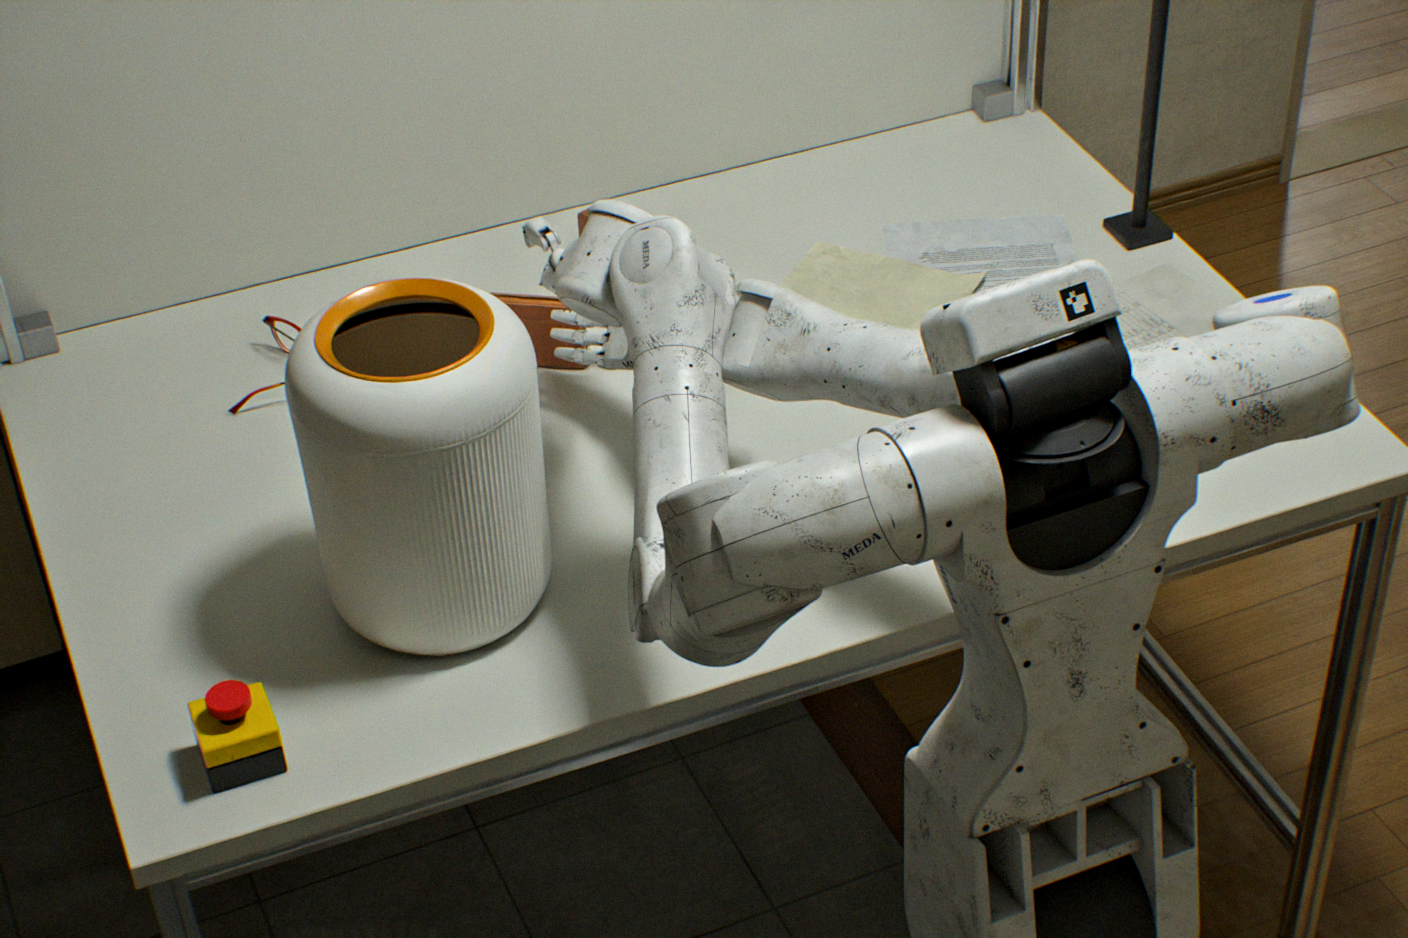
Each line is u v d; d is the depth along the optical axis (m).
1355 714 2.504
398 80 2.533
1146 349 1.638
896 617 2.134
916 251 2.615
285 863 2.990
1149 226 2.614
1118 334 1.597
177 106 2.451
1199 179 4.101
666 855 2.973
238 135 2.499
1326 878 2.895
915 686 3.198
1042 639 1.649
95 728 2.064
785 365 2.058
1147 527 1.636
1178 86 3.956
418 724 2.050
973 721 1.743
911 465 1.549
